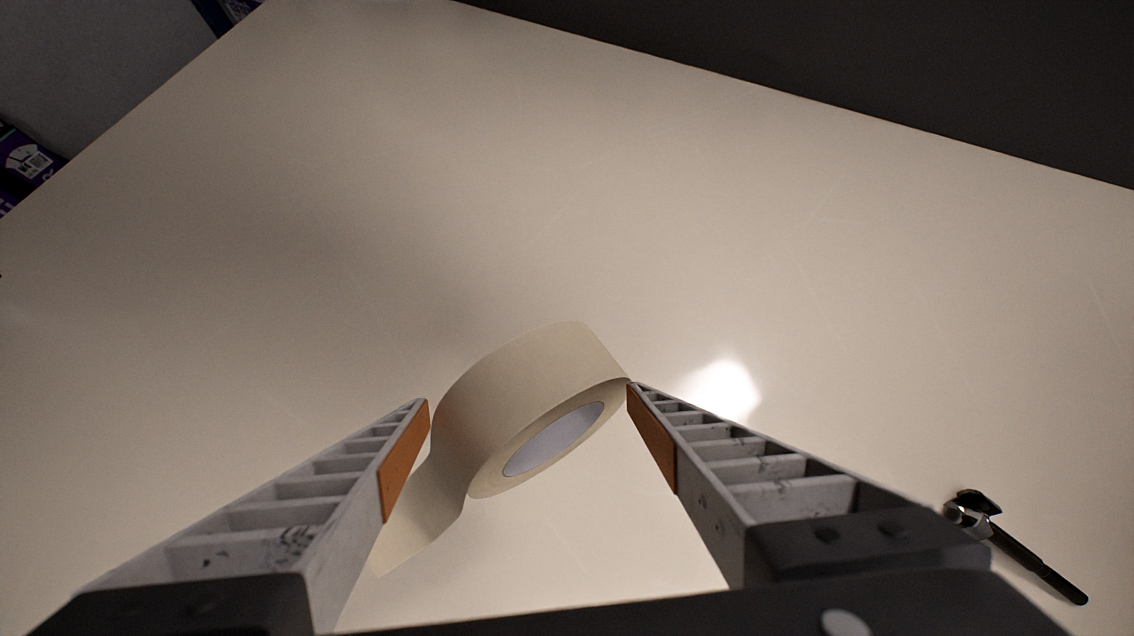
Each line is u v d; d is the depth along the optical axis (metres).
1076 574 0.321
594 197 0.477
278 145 0.518
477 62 0.574
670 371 0.393
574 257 0.445
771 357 0.397
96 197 0.490
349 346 0.408
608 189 0.481
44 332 0.420
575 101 0.540
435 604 0.321
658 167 0.493
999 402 0.376
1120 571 0.322
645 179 0.486
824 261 0.438
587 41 0.589
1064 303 0.414
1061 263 0.432
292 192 0.487
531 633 0.063
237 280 0.441
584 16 0.569
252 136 0.525
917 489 0.348
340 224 0.468
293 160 0.508
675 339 0.406
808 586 0.069
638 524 0.341
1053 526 0.335
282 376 0.397
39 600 0.326
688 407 0.158
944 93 0.470
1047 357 0.392
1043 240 0.444
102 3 0.942
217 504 0.352
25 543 0.342
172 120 0.539
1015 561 0.326
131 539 0.342
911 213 0.461
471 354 0.403
